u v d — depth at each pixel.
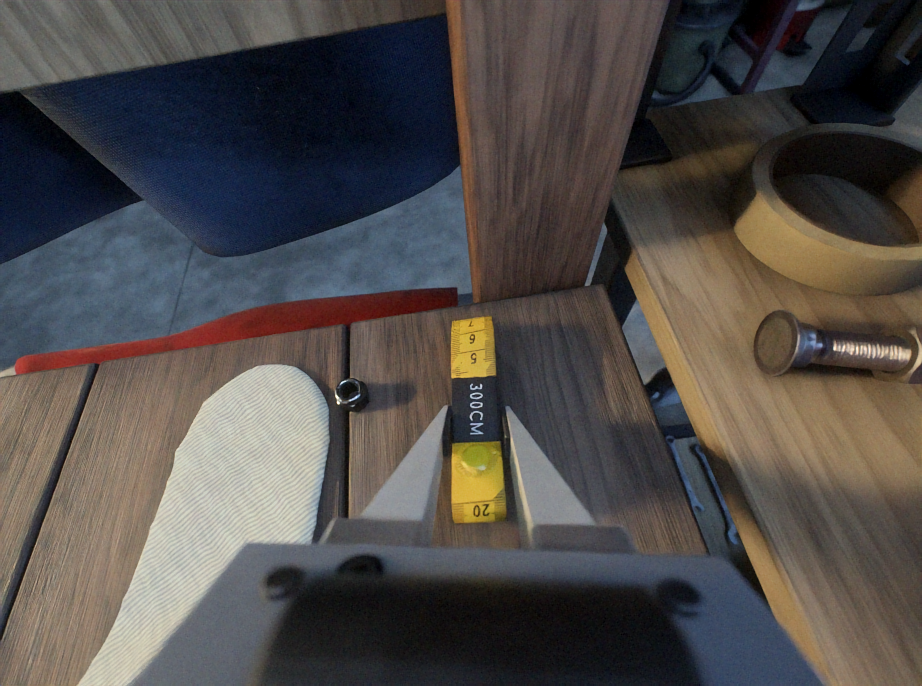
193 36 0.143
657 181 0.235
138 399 0.222
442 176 0.317
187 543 0.178
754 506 0.149
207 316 1.367
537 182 0.168
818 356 0.158
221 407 0.209
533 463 0.128
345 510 0.185
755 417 0.165
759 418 0.164
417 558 0.072
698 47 1.525
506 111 0.141
